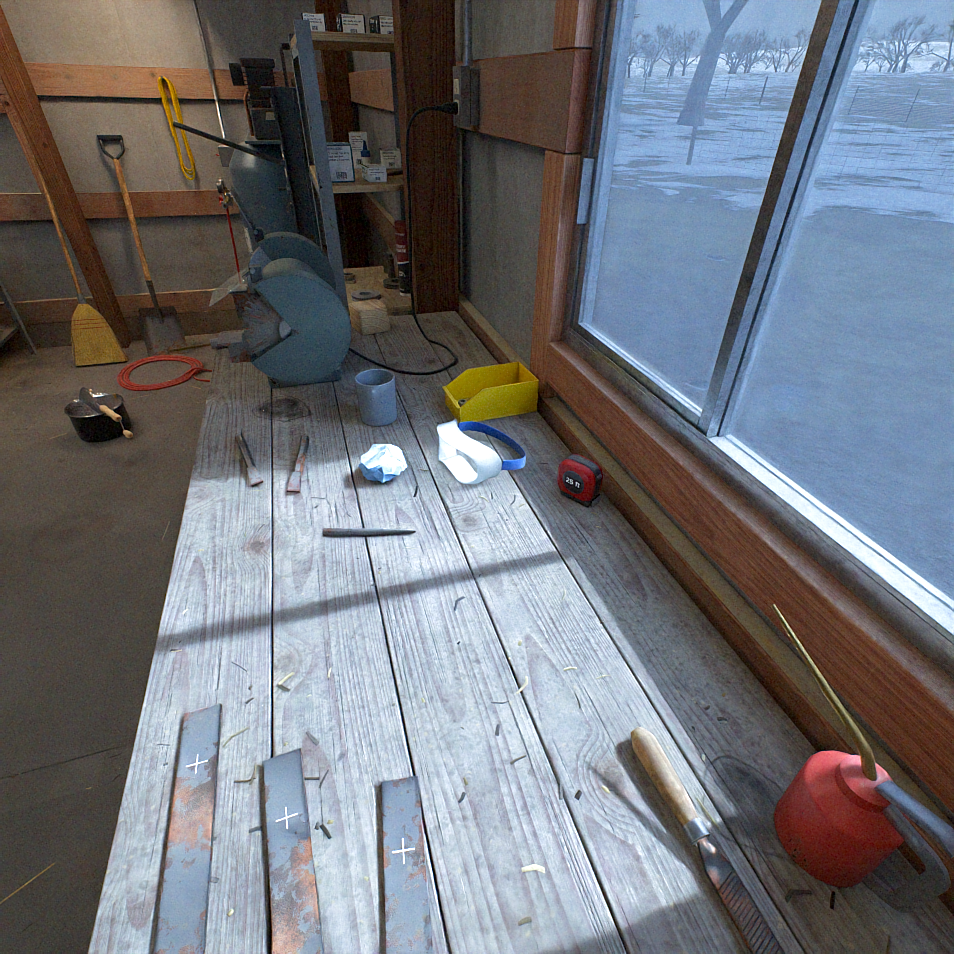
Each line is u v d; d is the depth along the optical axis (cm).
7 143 313.6
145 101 320.2
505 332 149.6
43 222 337.3
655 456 82.5
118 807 137.6
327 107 346.3
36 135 301.8
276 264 126.2
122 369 342.4
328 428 113.2
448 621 72.5
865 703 54.7
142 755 58.0
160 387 323.4
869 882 47.5
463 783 55.8
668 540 83.7
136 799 54.5
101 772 144.5
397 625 71.9
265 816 53.2
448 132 148.4
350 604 74.8
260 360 113.4
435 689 64.4
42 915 120.4
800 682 64.0
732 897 47.5
